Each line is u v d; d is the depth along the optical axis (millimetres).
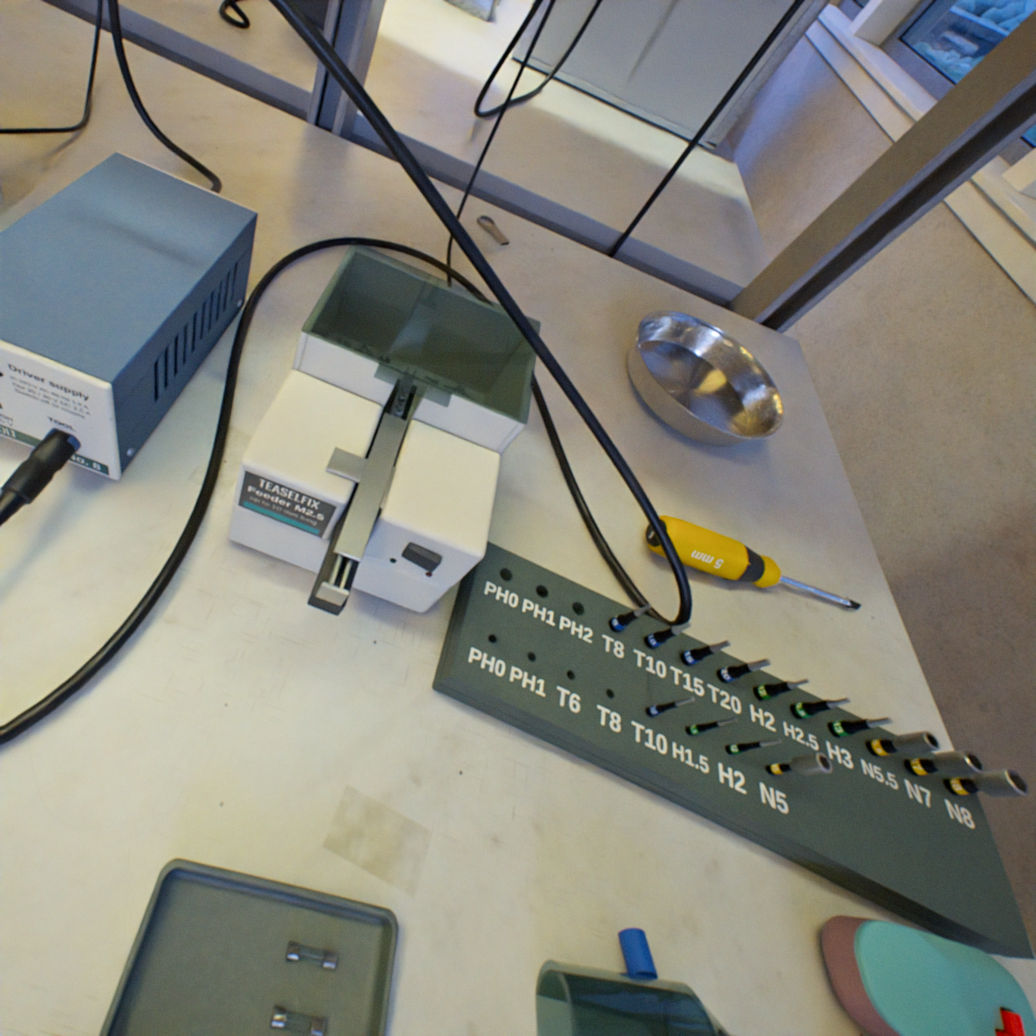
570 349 548
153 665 283
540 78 1002
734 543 416
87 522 314
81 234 320
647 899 289
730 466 515
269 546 320
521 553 390
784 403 607
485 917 264
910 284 1683
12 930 219
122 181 357
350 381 305
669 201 845
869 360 1705
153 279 316
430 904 260
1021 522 1201
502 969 255
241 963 229
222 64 706
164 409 359
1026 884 1004
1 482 313
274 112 647
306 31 236
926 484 1404
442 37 973
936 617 1272
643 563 417
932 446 1428
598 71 995
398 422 308
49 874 230
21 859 230
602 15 939
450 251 574
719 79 962
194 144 561
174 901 234
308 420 289
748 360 564
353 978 237
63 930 223
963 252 1571
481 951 256
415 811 279
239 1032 219
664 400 492
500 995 250
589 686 315
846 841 308
